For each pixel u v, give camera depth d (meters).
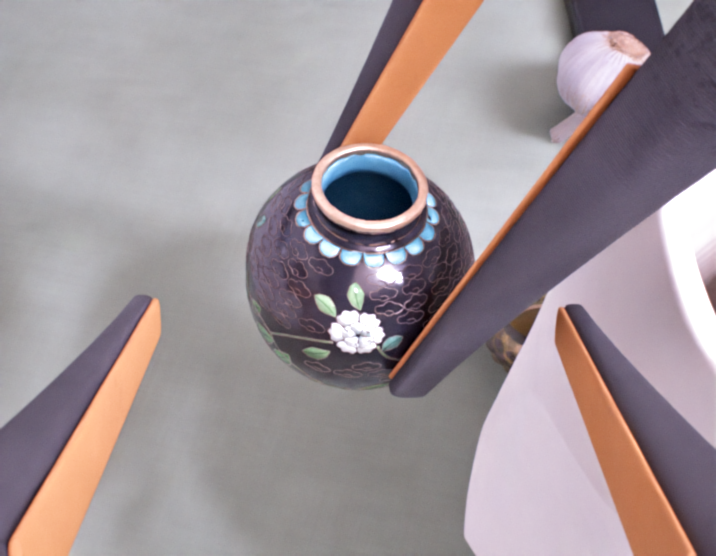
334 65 0.657
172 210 0.617
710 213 0.269
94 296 0.594
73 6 0.704
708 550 0.110
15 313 0.594
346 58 0.658
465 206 0.597
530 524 0.312
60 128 0.655
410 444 0.533
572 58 0.560
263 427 0.546
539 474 0.288
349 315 0.188
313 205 0.194
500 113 0.626
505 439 0.302
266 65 0.662
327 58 0.660
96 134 0.650
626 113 0.147
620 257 0.203
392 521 0.515
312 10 0.680
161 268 0.599
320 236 0.190
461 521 0.512
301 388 0.554
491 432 0.313
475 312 0.176
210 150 0.635
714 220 0.275
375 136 0.214
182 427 0.550
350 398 0.549
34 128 0.657
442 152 0.617
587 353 0.161
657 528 0.119
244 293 0.585
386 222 0.185
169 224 0.612
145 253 0.604
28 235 0.619
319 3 0.683
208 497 0.531
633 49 0.563
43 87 0.673
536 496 0.298
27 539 0.111
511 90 0.633
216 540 0.520
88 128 0.653
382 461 0.530
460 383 0.546
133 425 0.554
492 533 0.351
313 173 0.191
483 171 0.608
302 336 0.194
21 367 0.577
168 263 0.600
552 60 0.641
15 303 0.597
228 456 0.540
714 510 0.116
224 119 0.645
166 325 0.581
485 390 0.543
